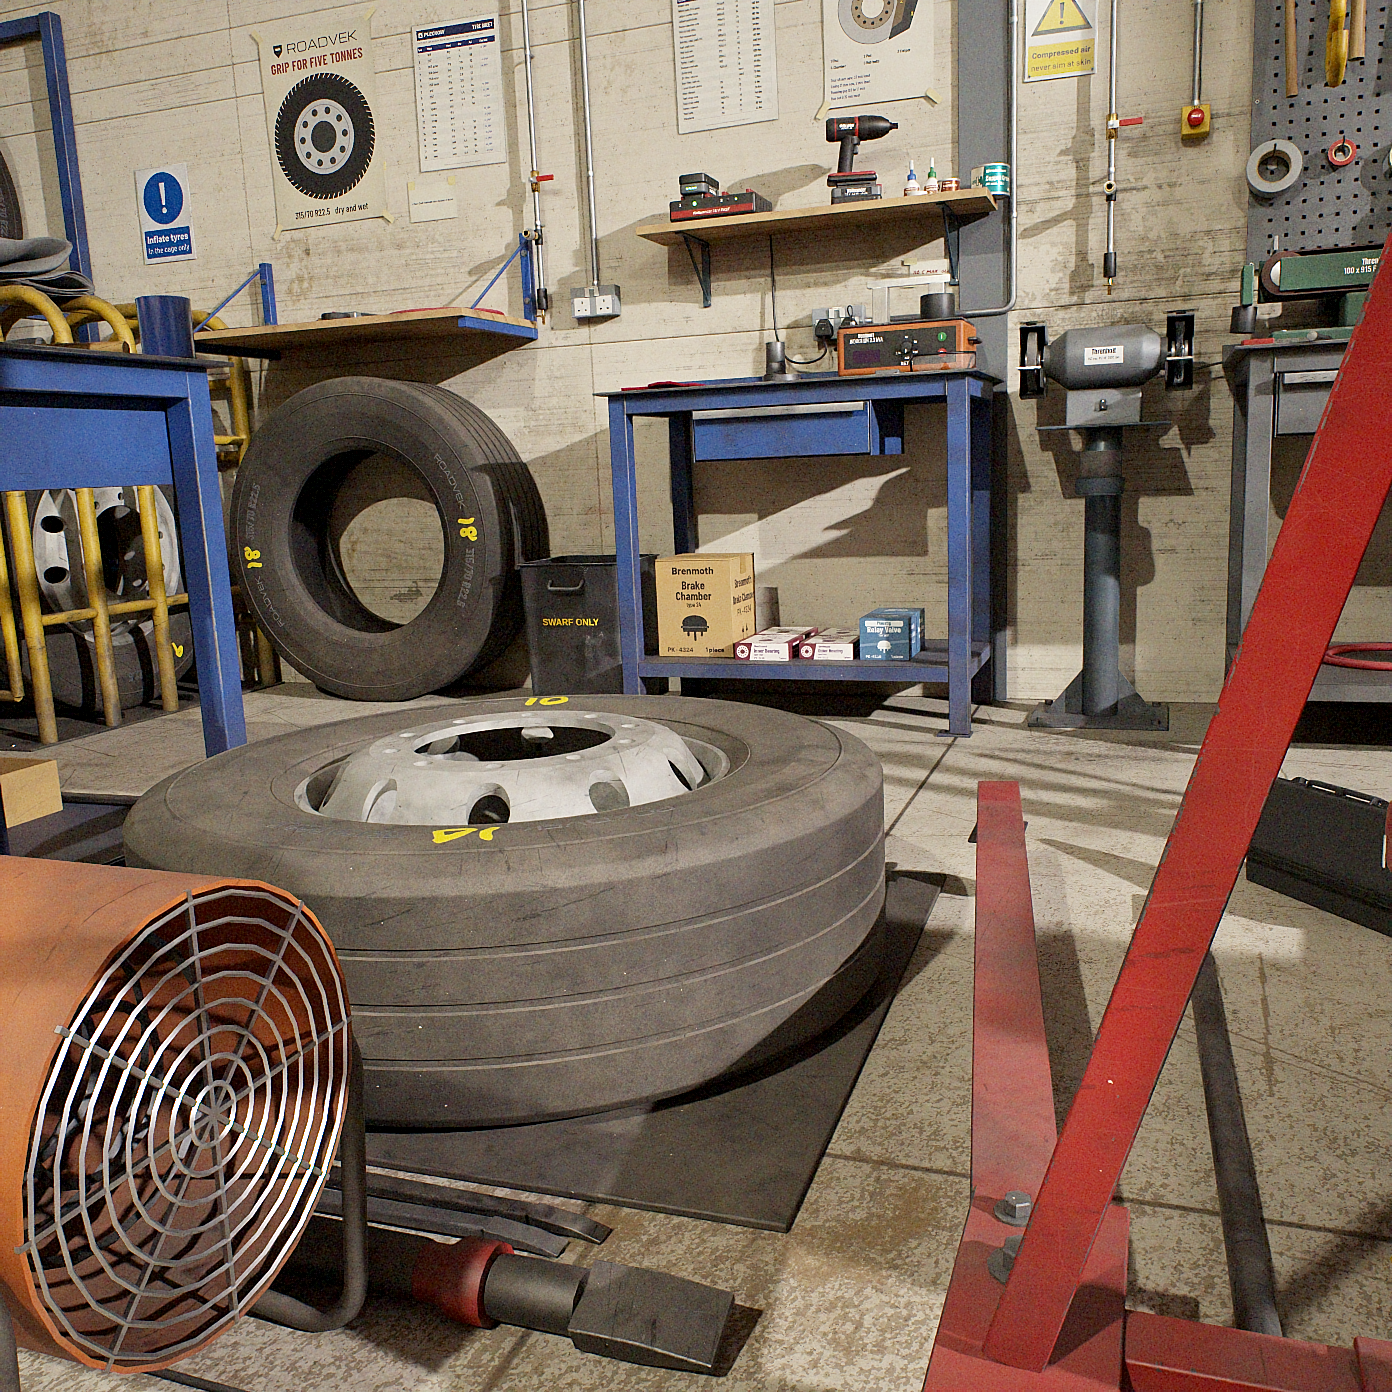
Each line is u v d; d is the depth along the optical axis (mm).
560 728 1994
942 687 3729
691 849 1350
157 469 2038
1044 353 3215
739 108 3615
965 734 3201
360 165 4056
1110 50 3230
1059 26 3297
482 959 1292
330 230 4140
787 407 3175
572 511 4031
